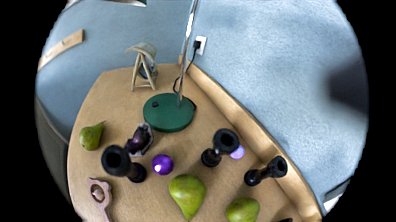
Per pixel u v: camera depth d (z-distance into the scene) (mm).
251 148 235
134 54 458
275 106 187
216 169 178
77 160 61
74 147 75
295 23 89
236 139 139
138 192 99
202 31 371
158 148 186
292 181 110
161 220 68
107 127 173
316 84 94
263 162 197
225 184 152
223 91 304
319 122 92
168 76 448
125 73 395
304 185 76
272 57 169
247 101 258
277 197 112
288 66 142
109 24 241
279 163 121
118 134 174
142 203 84
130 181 109
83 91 336
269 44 165
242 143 245
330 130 64
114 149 79
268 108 204
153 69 391
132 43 407
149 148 179
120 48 380
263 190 136
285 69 150
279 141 179
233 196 129
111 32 282
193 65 445
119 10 220
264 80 202
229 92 313
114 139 160
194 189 99
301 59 111
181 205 89
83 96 350
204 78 384
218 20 275
